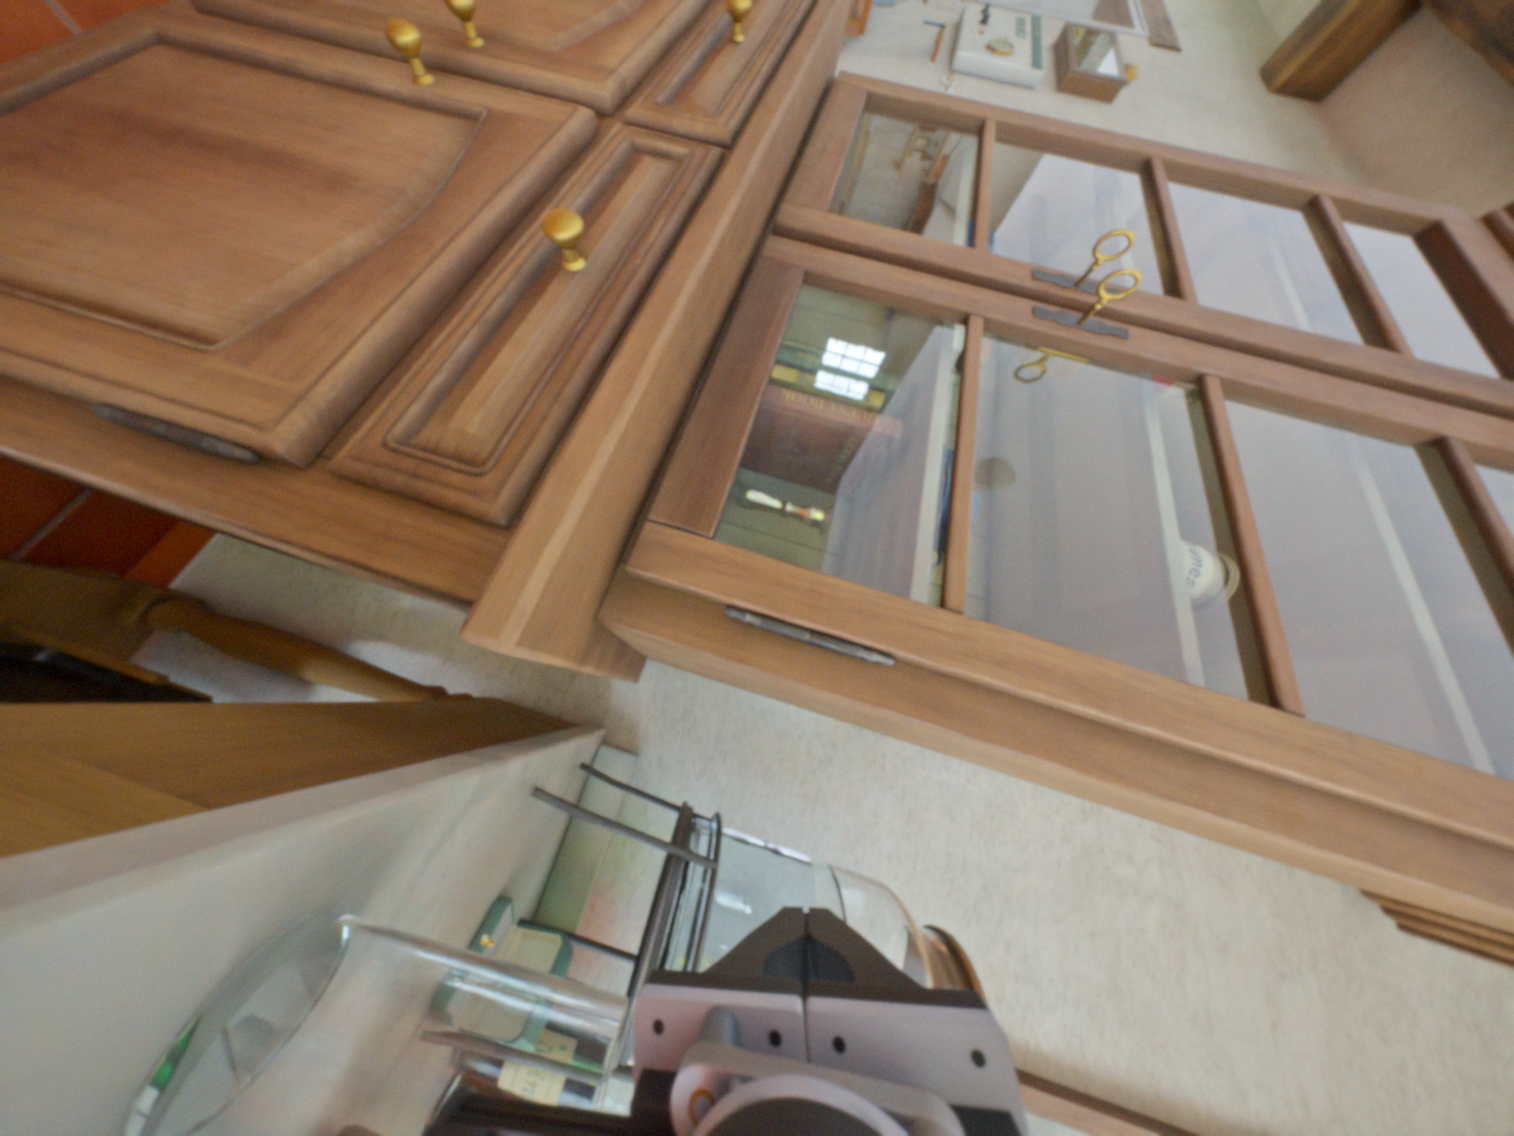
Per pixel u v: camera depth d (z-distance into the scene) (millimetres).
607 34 450
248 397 236
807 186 491
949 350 482
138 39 388
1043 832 546
